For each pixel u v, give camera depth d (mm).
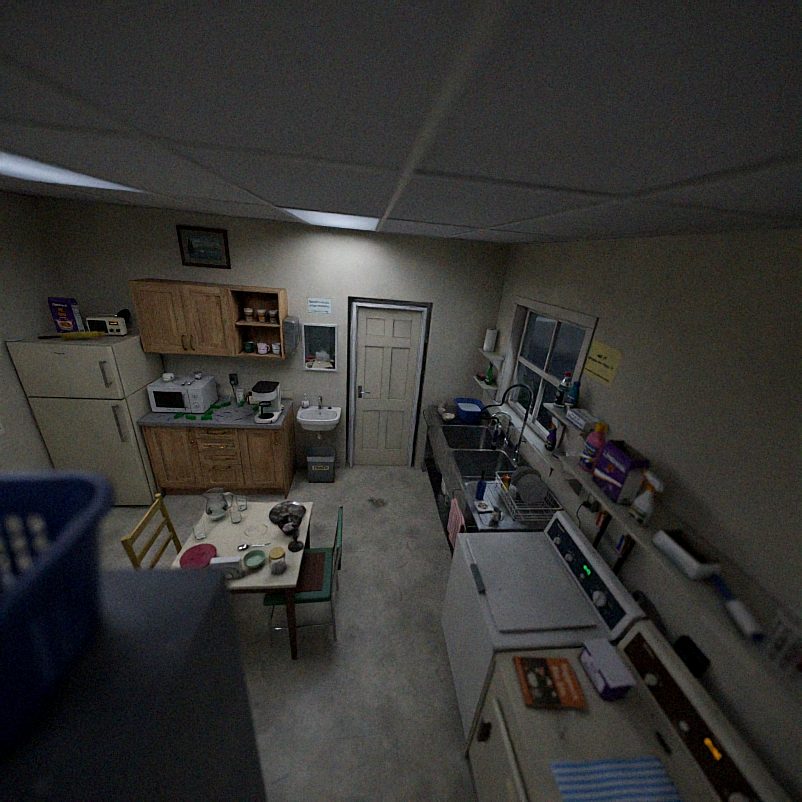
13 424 2709
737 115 445
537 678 1379
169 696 540
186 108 585
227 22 347
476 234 2527
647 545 1344
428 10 303
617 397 1912
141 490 3237
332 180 1067
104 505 541
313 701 2021
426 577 2876
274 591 1955
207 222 3031
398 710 2016
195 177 1238
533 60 368
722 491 1345
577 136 560
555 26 315
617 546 1786
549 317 2824
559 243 2538
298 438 4000
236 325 3158
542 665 1426
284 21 337
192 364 3522
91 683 539
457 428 3550
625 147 588
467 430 3572
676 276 1575
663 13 288
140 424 3070
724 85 382
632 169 702
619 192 898
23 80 533
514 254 3299
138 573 721
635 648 1471
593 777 1136
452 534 2528
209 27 357
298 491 3753
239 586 1859
